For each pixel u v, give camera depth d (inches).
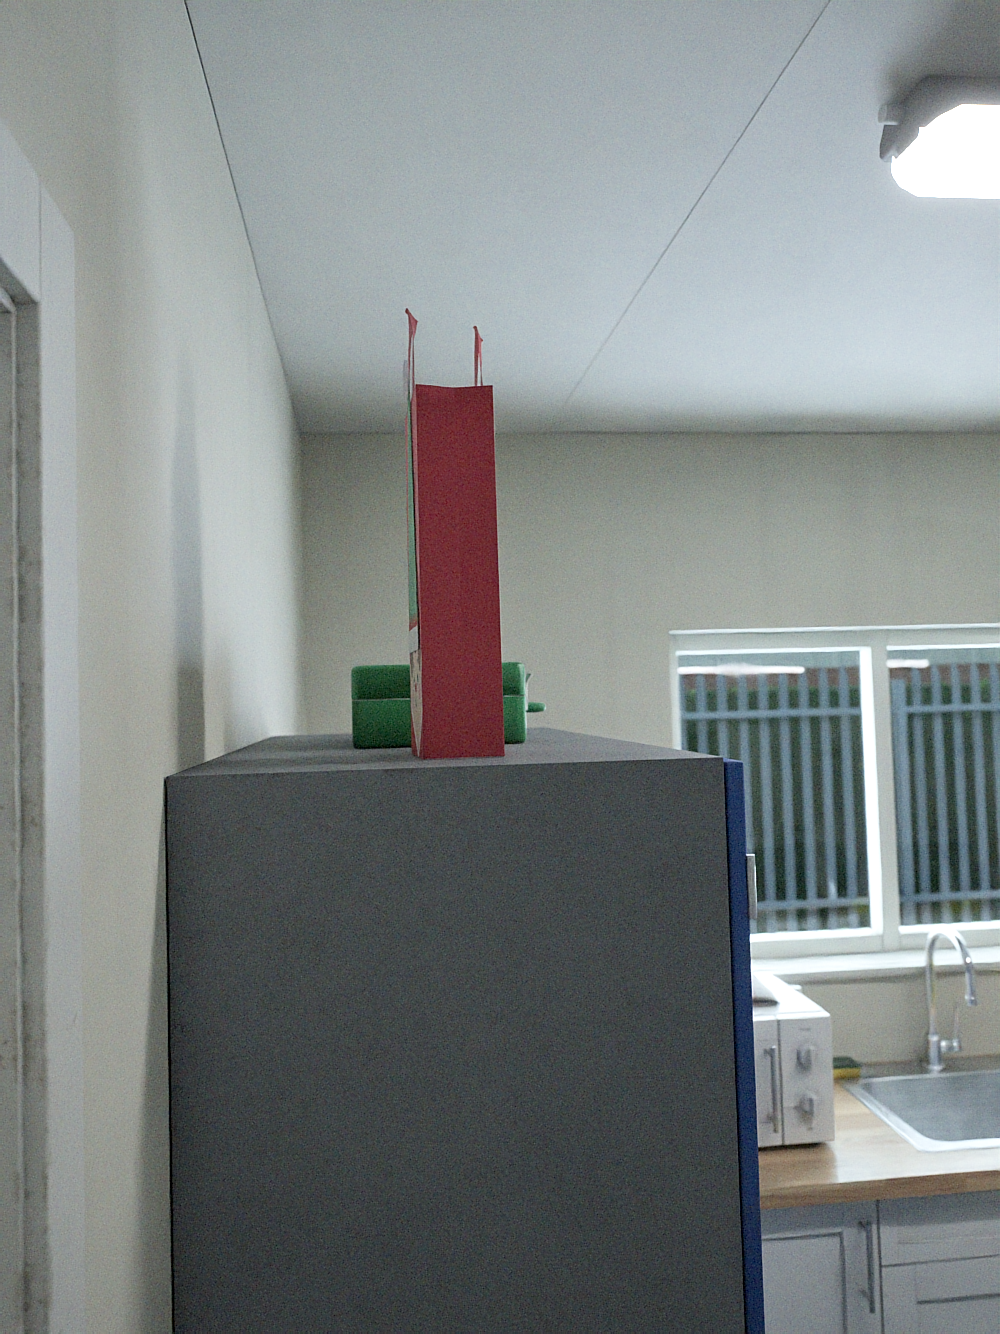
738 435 109.74
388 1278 32.51
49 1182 18.86
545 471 107.35
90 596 24.44
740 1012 34.21
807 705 311.86
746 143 51.39
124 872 27.14
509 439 107.10
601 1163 33.38
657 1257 33.43
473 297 70.29
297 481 99.02
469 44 42.97
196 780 32.58
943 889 314.01
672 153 52.15
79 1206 20.63
